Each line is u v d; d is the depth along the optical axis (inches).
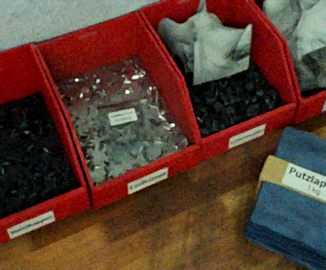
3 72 37.89
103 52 40.41
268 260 33.74
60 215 35.04
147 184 36.44
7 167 36.57
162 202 36.13
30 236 34.64
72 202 34.60
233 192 36.61
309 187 33.27
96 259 33.73
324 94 38.63
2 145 37.64
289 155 34.78
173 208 35.87
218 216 35.53
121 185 35.19
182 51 40.13
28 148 37.30
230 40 38.94
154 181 36.59
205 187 36.83
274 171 33.99
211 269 33.37
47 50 37.82
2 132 38.30
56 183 35.73
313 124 40.07
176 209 35.83
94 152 36.55
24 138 37.91
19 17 36.40
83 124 37.95
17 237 34.59
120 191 35.65
